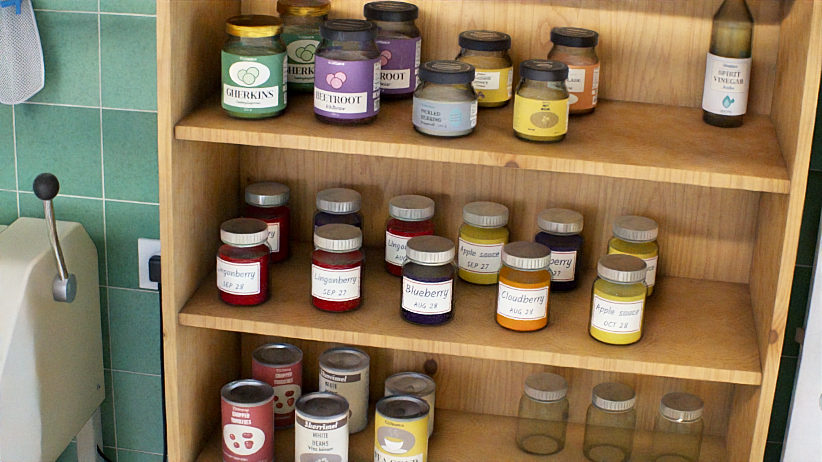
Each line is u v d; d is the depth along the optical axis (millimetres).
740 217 1957
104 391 2211
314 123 1752
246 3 1966
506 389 2114
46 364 1956
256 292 1834
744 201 1947
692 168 1643
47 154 2120
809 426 1890
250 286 1827
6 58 2025
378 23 1945
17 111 2103
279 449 2002
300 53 1851
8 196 2158
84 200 2137
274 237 1969
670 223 1978
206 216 1906
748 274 1985
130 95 2062
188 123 1734
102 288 2187
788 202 1622
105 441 2291
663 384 2068
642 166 1643
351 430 2054
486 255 1920
